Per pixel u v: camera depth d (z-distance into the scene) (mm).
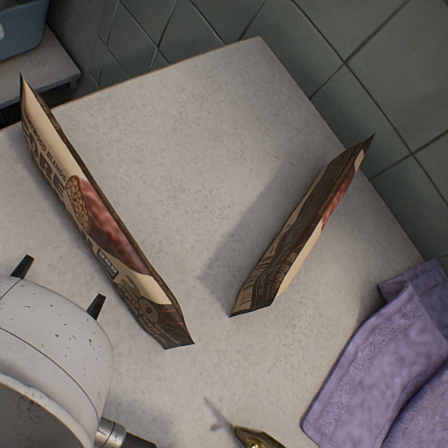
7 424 91
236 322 289
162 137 314
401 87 339
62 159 217
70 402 124
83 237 266
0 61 728
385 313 319
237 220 317
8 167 261
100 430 141
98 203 216
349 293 337
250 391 277
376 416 305
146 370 255
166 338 244
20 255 248
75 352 137
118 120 304
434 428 308
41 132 219
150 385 253
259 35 426
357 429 295
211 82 351
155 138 312
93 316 172
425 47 302
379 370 319
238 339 286
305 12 370
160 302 213
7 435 89
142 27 571
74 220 247
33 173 267
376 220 377
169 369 261
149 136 310
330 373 305
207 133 332
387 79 346
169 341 244
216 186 319
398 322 318
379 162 398
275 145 357
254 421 272
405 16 299
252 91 367
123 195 287
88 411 131
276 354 294
